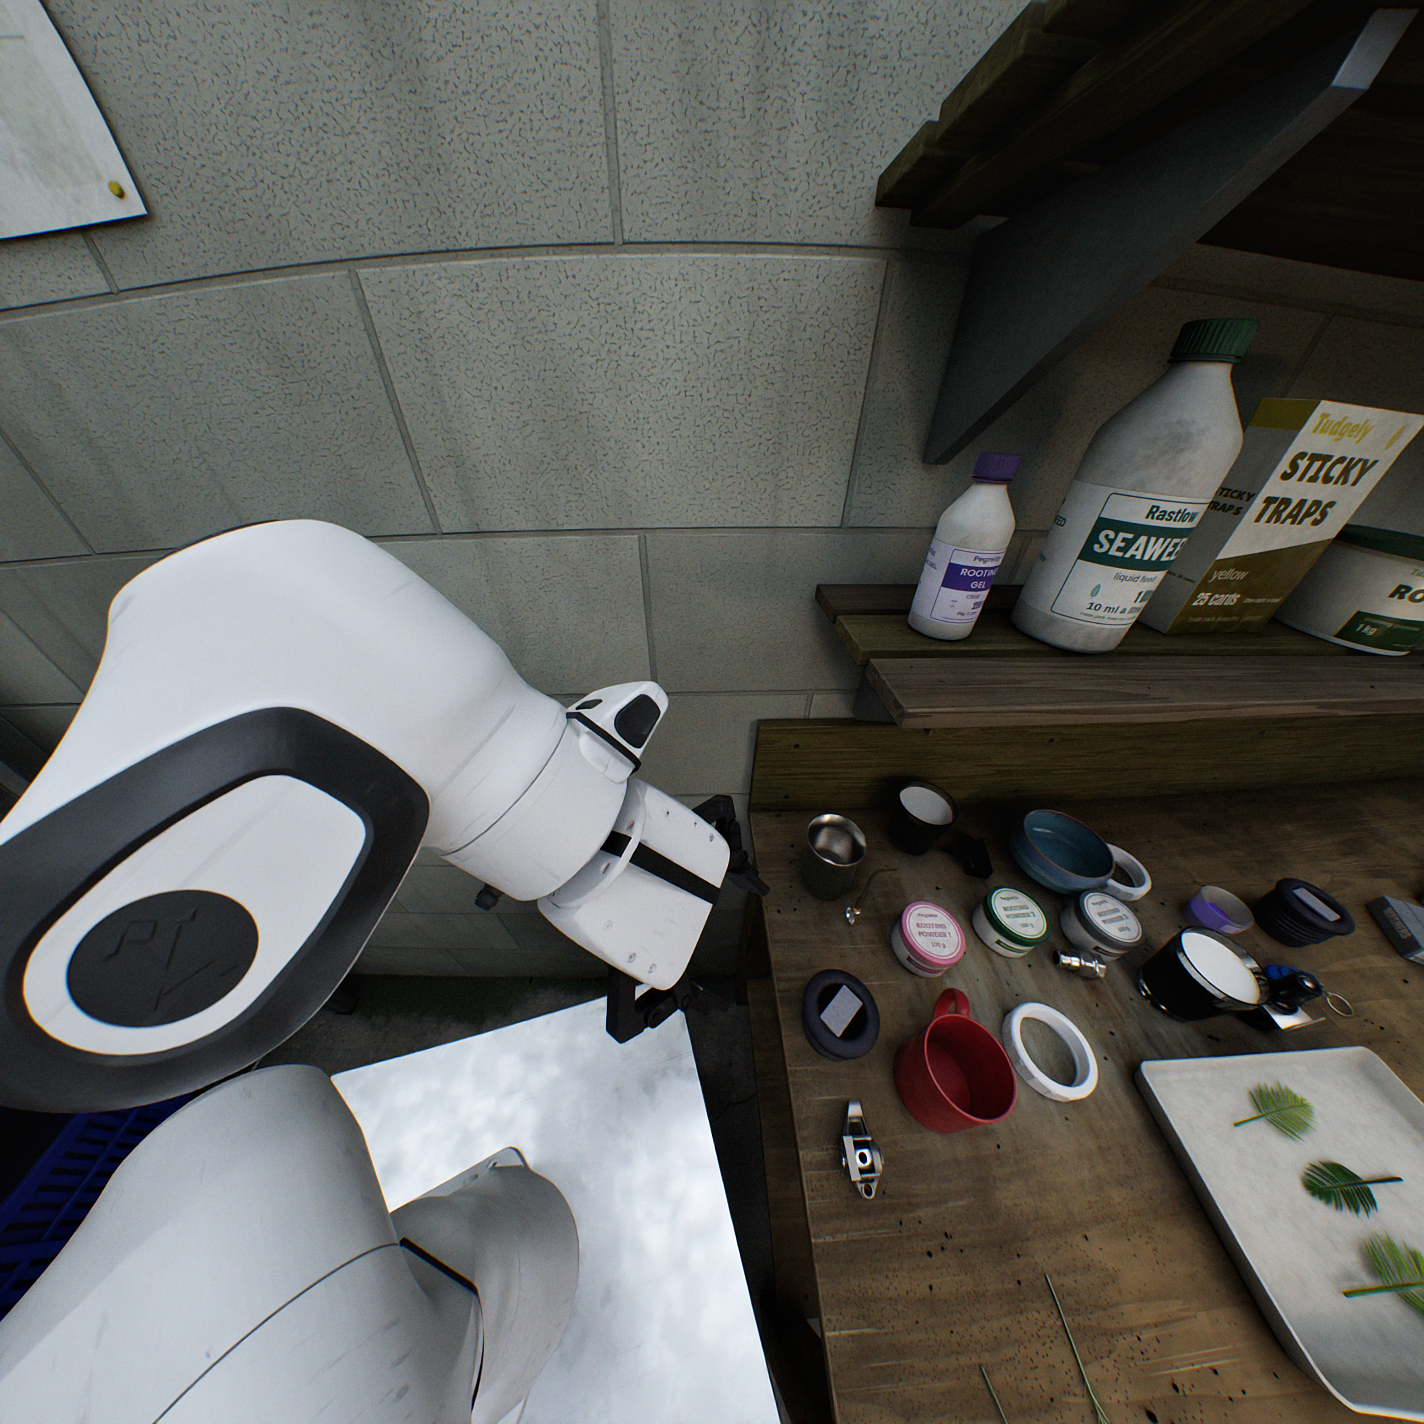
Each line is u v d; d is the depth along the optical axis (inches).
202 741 3.79
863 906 21.69
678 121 9.92
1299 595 14.66
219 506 15.36
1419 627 12.26
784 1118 31.19
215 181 9.92
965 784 25.82
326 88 9.08
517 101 9.54
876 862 23.84
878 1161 13.08
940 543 12.44
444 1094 17.15
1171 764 25.43
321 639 4.62
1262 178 5.38
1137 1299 10.63
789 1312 23.09
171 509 15.30
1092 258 7.95
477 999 45.48
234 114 9.17
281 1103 7.27
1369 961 17.87
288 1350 4.71
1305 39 4.72
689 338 12.94
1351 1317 9.92
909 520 16.68
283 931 3.81
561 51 9.02
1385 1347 9.54
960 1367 9.94
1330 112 4.56
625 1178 15.17
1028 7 5.28
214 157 9.63
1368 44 4.14
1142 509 10.32
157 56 8.41
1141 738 23.77
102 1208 5.47
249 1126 6.69
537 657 20.30
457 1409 5.37
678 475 15.48
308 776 4.10
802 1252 25.26
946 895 22.08
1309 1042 15.51
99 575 16.75
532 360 13.14
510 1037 19.03
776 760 23.90
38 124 8.77
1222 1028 16.29
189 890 3.38
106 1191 5.72
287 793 3.97
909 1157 13.80
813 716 23.18
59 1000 2.79
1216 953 16.00
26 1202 20.84
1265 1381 9.29
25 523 15.14
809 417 14.40
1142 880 21.57
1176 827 25.24
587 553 17.22
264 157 9.75
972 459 15.29
